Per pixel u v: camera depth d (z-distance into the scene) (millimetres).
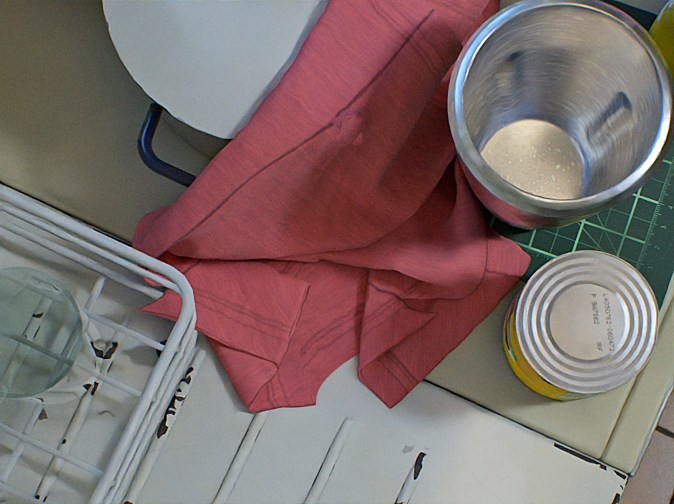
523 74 945
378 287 983
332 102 891
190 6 893
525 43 902
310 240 965
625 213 997
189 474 982
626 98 913
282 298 982
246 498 980
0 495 980
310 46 883
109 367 988
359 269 994
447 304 989
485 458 983
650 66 847
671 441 1859
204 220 916
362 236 964
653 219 996
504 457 983
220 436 984
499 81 940
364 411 986
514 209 877
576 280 890
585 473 982
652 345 887
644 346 887
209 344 990
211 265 980
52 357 967
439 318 989
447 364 989
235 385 980
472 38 844
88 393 985
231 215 926
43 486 978
